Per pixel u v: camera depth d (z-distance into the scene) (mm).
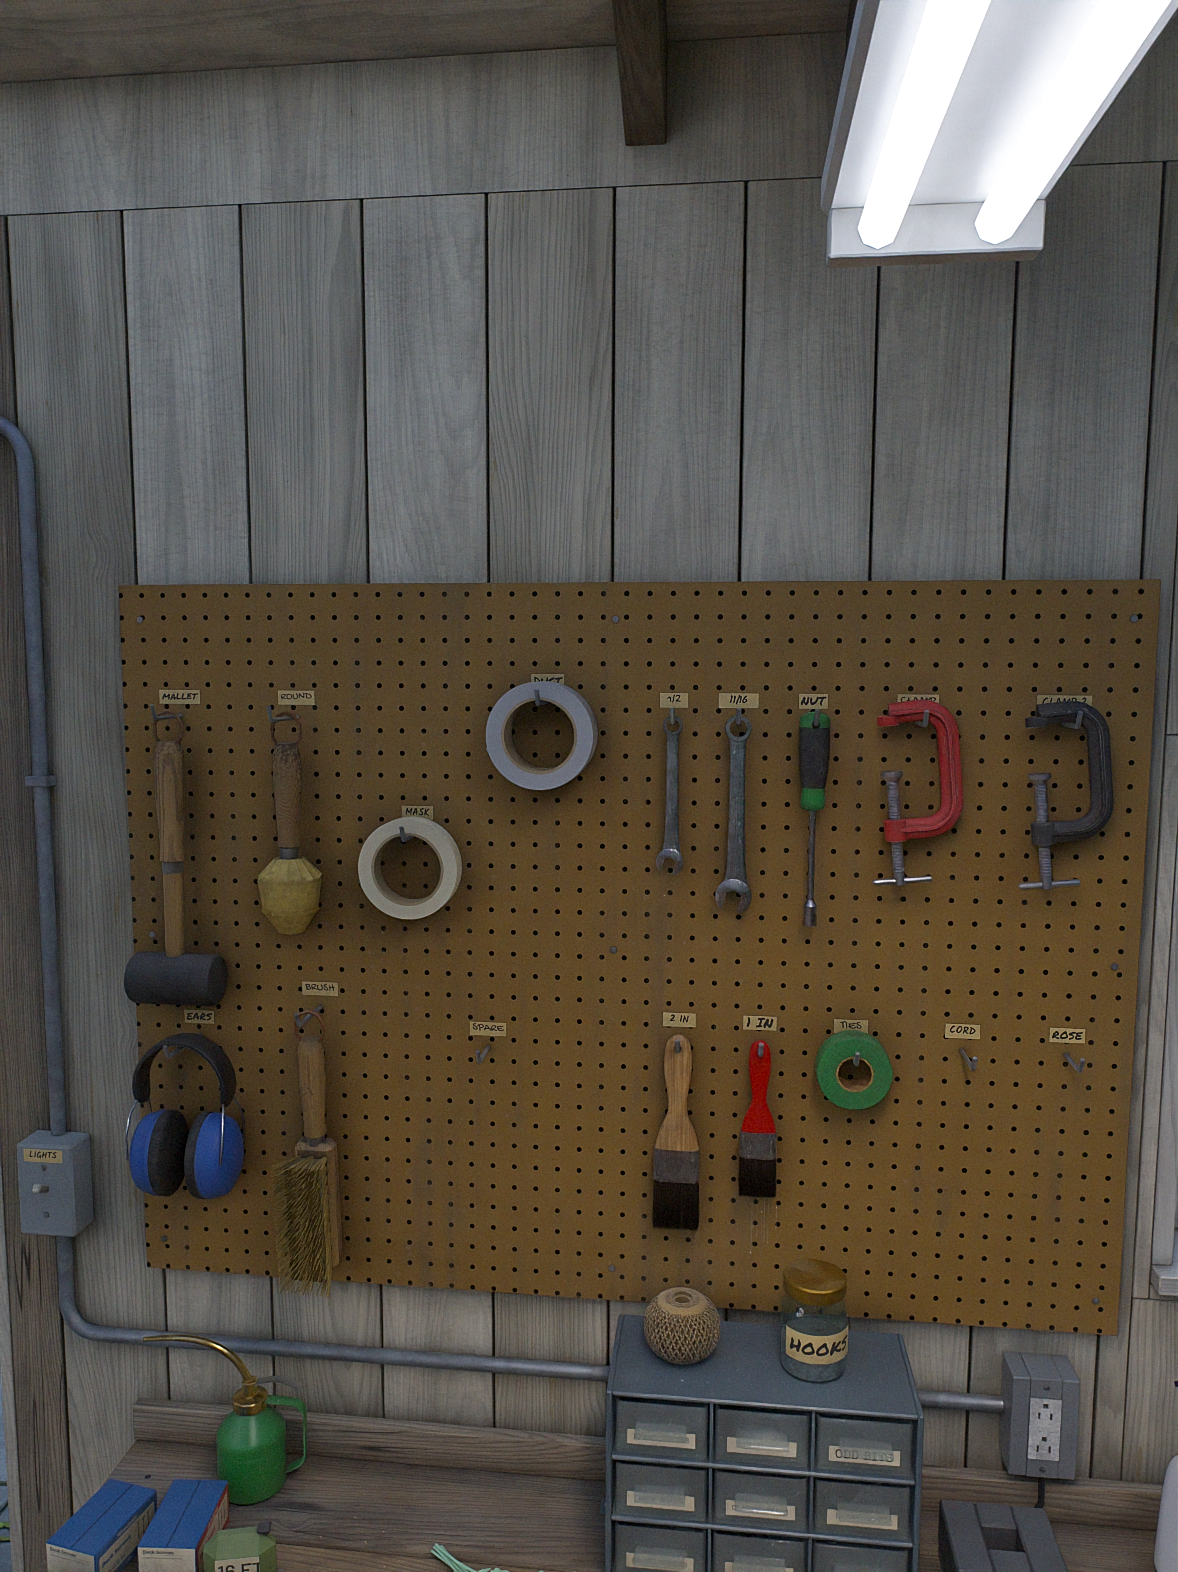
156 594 1324
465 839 1312
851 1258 1312
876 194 701
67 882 1405
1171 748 1231
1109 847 1227
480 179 1253
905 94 582
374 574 1316
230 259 1296
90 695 1374
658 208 1234
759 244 1226
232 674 1324
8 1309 1481
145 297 1313
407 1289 1410
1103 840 1227
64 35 1245
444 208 1262
